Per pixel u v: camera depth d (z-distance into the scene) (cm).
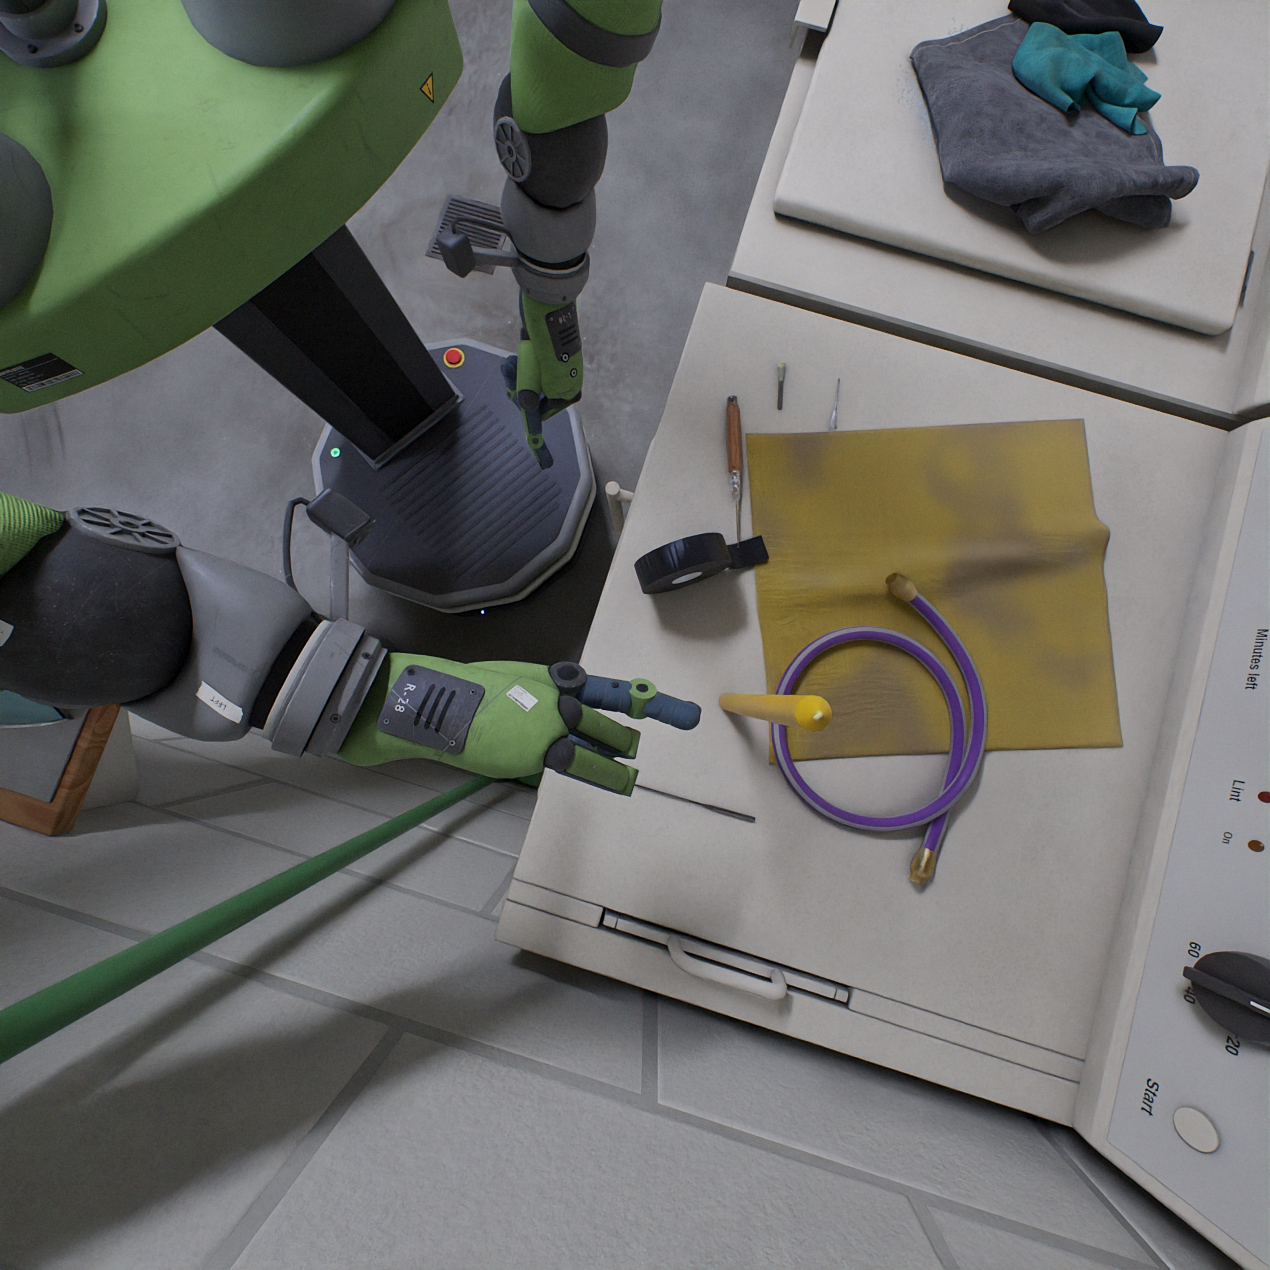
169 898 46.7
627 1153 35.5
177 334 46.6
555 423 122.0
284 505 147.3
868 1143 43.3
